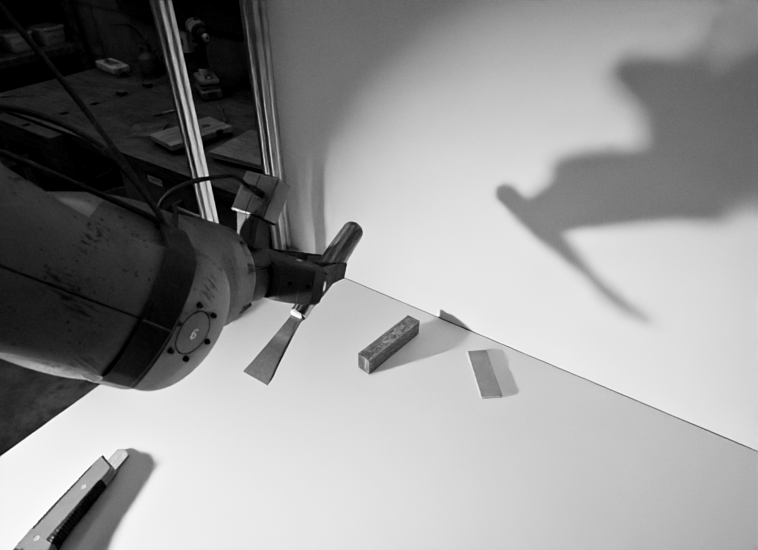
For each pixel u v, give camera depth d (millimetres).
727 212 576
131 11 1932
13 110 293
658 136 573
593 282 718
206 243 388
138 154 1378
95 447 703
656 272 660
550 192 681
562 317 780
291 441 718
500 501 652
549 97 616
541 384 809
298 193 959
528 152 668
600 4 536
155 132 1485
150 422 737
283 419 747
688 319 670
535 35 587
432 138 737
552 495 660
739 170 548
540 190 688
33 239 233
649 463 699
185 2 1763
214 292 334
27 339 245
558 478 679
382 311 940
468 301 869
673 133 563
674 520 636
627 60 550
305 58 783
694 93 533
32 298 236
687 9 499
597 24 548
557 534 620
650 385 758
